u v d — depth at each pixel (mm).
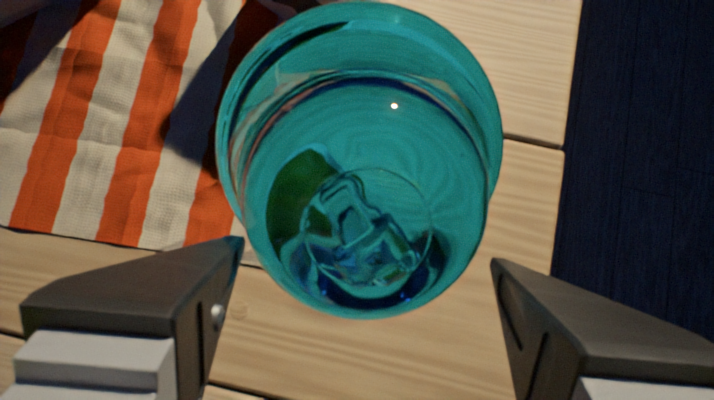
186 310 96
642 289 1028
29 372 84
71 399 82
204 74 322
